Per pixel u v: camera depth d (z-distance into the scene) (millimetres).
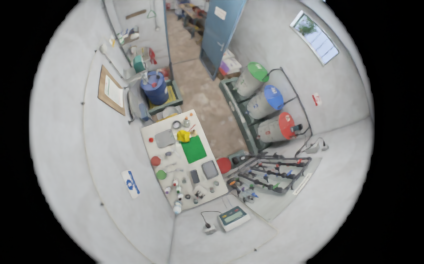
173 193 1080
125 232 237
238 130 2269
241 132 2253
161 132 1217
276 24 955
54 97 108
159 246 348
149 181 874
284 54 1202
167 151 1193
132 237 246
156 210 677
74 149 215
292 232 214
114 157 519
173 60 2517
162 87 1630
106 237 115
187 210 1043
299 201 413
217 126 2231
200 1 2111
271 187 723
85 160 265
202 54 2356
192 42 2791
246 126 2098
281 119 1485
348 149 266
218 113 2301
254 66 1683
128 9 668
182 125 1286
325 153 597
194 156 1214
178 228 701
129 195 480
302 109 1302
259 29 1334
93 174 283
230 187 1267
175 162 1175
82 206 123
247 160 2066
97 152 374
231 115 2330
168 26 2974
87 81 351
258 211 589
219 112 2310
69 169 149
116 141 611
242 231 460
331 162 421
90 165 287
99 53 475
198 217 838
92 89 422
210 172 1192
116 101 742
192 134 1247
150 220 506
